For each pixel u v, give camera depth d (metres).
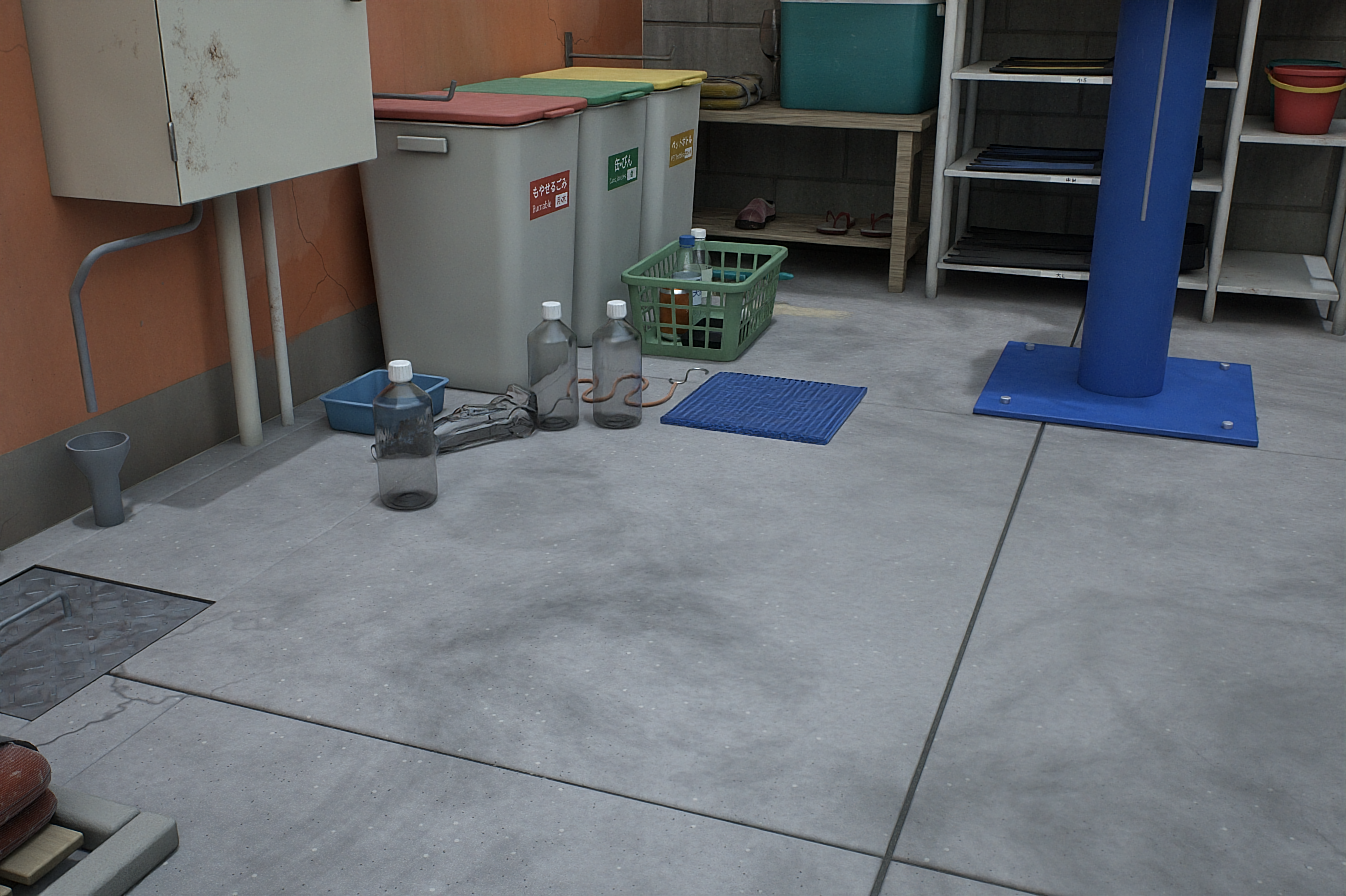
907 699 1.464
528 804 1.280
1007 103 3.401
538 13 3.097
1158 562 1.799
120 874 1.141
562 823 1.252
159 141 1.730
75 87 1.751
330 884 1.168
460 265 2.401
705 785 1.310
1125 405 2.391
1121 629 1.619
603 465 2.135
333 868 1.189
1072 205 3.425
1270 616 1.653
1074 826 1.251
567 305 2.601
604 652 1.560
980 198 3.504
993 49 3.370
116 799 1.285
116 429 1.998
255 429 2.206
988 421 2.346
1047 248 3.288
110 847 1.161
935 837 1.234
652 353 2.725
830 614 1.653
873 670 1.523
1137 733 1.401
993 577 1.755
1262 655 1.560
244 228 2.216
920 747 1.376
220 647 1.568
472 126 2.281
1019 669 1.527
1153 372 2.426
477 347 2.453
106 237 1.931
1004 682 1.499
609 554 1.817
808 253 3.676
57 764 1.340
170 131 1.712
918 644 1.582
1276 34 3.132
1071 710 1.444
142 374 2.036
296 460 2.151
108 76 1.726
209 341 2.170
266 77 1.877
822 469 2.122
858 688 1.486
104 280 1.938
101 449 1.840
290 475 2.089
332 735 1.392
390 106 2.357
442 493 2.021
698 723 1.416
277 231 2.298
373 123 2.138
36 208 1.806
